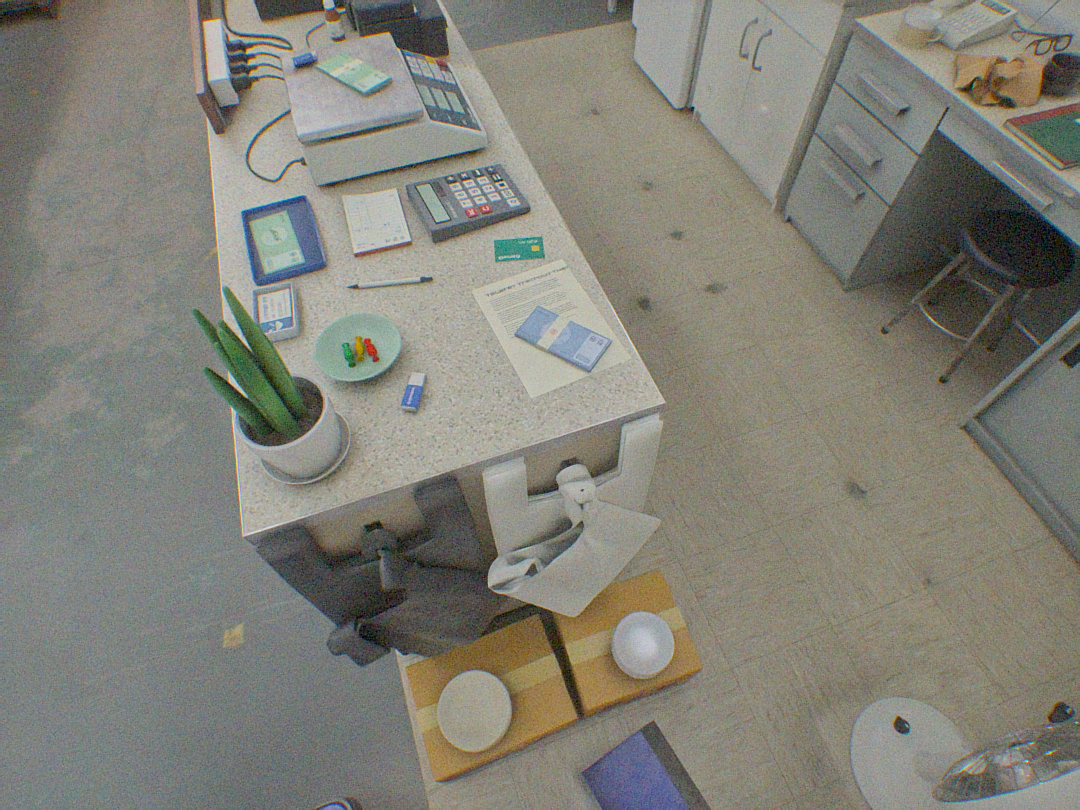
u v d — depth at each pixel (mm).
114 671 1545
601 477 978
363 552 875
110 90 3028
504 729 1285
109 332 2162
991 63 1489
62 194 2589
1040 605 1596
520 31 3269
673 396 1975
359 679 1528
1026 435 1703
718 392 1980
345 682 1524
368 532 897
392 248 1047
